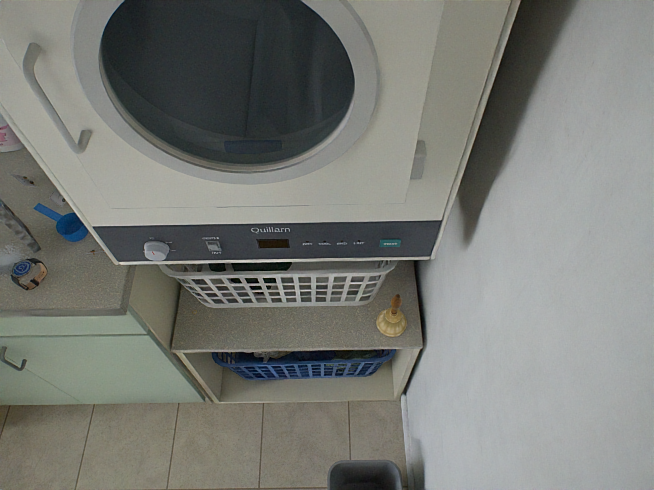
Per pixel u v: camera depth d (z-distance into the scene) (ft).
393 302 4.110
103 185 2.267
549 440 1.966
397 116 1.932
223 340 4.445
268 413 5.908
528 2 2.098
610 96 1.501
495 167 2.550
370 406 5.935
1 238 3.699
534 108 2.055
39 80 1.767
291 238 2.871
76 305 3.410
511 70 2.305
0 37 1.622
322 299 4.624
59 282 3.503
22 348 4.167
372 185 2.290
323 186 2.292
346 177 2.240
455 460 3.496
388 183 2.279
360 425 5.825
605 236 1.541
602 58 1.541
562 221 1.825
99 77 1.743
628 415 1.437
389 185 2.292
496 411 2.599
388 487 5.194
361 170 2.200
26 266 3.360
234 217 2.687
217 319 4.549
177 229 2.778
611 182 1.503
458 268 3.324
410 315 4.545
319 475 5.555
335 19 1.566
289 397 5.943
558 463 1.891
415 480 5.238
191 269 4.549
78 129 1.970
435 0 1.530
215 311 4.590
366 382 6.024
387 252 3.016
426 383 4.530
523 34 2.157
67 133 1.824
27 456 5.696
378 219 2.719
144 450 5.714
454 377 3.484
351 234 2.843
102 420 5.891
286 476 5.554
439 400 3.988
